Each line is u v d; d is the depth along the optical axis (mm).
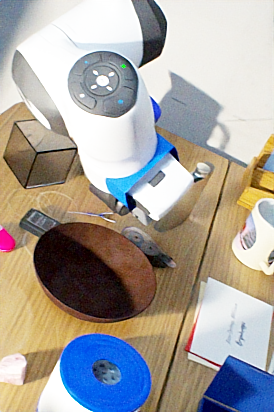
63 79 686
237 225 1260
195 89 1373
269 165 1314
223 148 1433
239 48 1302
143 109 696
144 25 752
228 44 1303
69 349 797
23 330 923
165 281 1088
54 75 709
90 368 788
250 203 1302
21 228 1058
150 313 1028
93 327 970
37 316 948
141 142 732
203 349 1005
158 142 793
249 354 1031
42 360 899
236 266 1176
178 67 1355
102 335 829
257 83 1333
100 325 977
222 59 1323
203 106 1390
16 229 1052
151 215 803
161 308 1043
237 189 1343
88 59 684
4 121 1233
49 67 716
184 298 1076
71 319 966
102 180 796
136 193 790
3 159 1158
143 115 701
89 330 964
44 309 961
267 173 1295
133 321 1005
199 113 1401
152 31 758
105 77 680
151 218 887
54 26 749
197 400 943
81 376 776
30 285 983
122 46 751
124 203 800
